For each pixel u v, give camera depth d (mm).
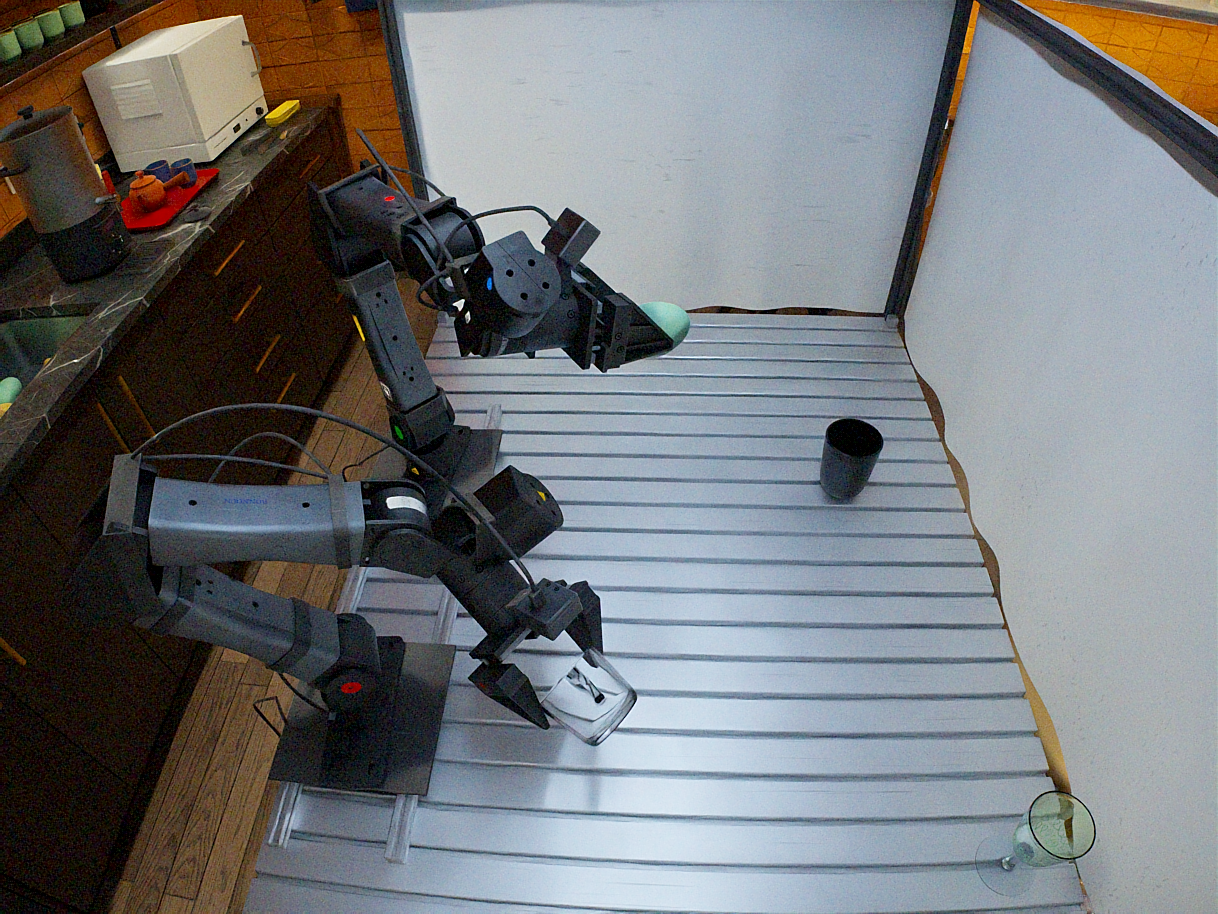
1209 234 537
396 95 1101
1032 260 849
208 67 1979
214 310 1862
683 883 708
